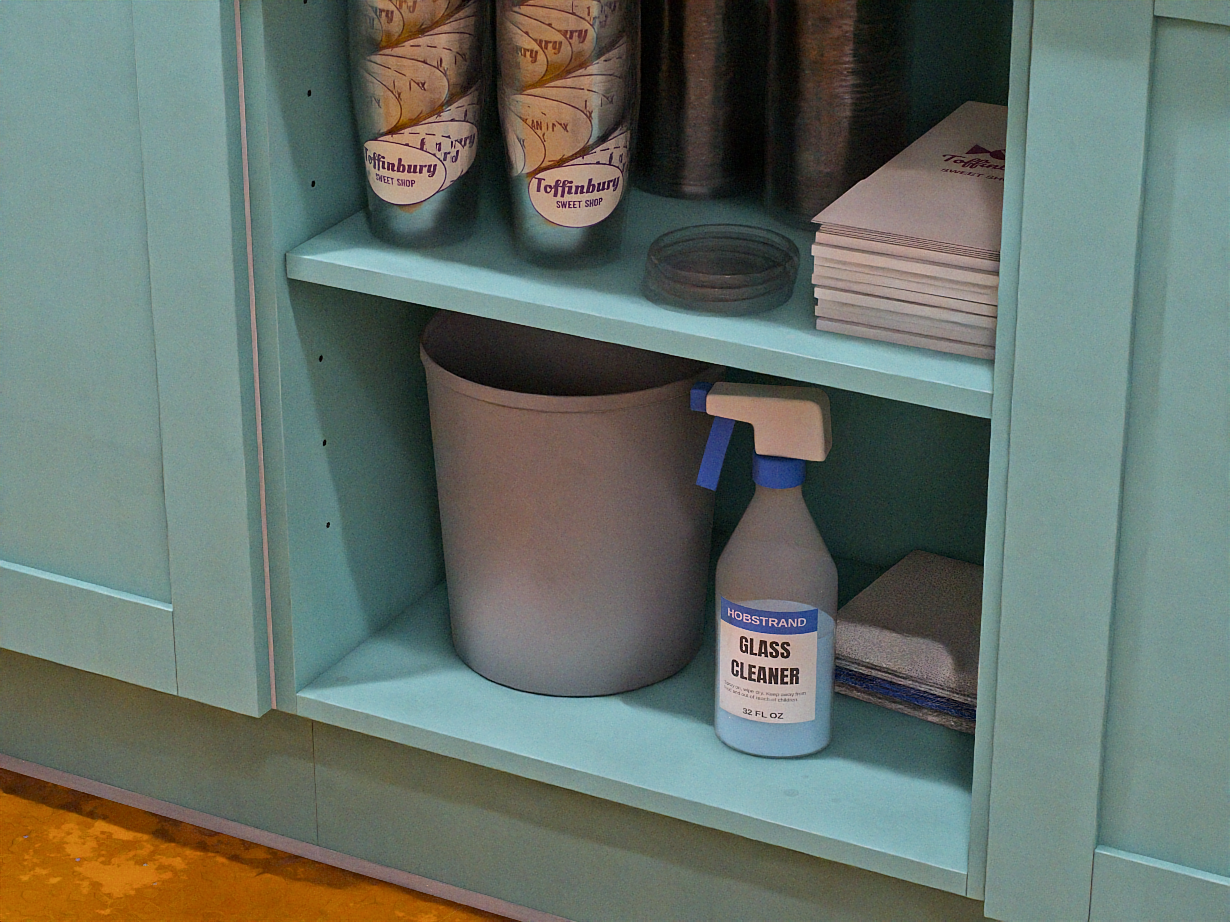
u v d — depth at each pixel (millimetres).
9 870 2354
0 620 2340
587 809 2224
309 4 2093
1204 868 1932
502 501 2185
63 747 2452
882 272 1962
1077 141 1784
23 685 2448
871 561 2440
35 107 2150
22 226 2195
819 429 2077
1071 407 1849
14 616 2331
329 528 2250
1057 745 1940
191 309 2140
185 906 2309
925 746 2183
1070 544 1883
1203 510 1842
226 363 2143
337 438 2235
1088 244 1804
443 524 2259
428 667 2289
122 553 2266
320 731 2317
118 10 2085
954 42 2243
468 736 2197
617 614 2218
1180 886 1936
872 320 1985
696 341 1995
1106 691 1912
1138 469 1852
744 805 2111
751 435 2449
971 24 2232
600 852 2233
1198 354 1806
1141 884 1949
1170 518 1854
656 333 2007
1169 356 1815
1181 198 1775
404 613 2366
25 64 2140
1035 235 1818
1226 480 1827
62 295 2202
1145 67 1748
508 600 2222
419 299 2086
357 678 2274
